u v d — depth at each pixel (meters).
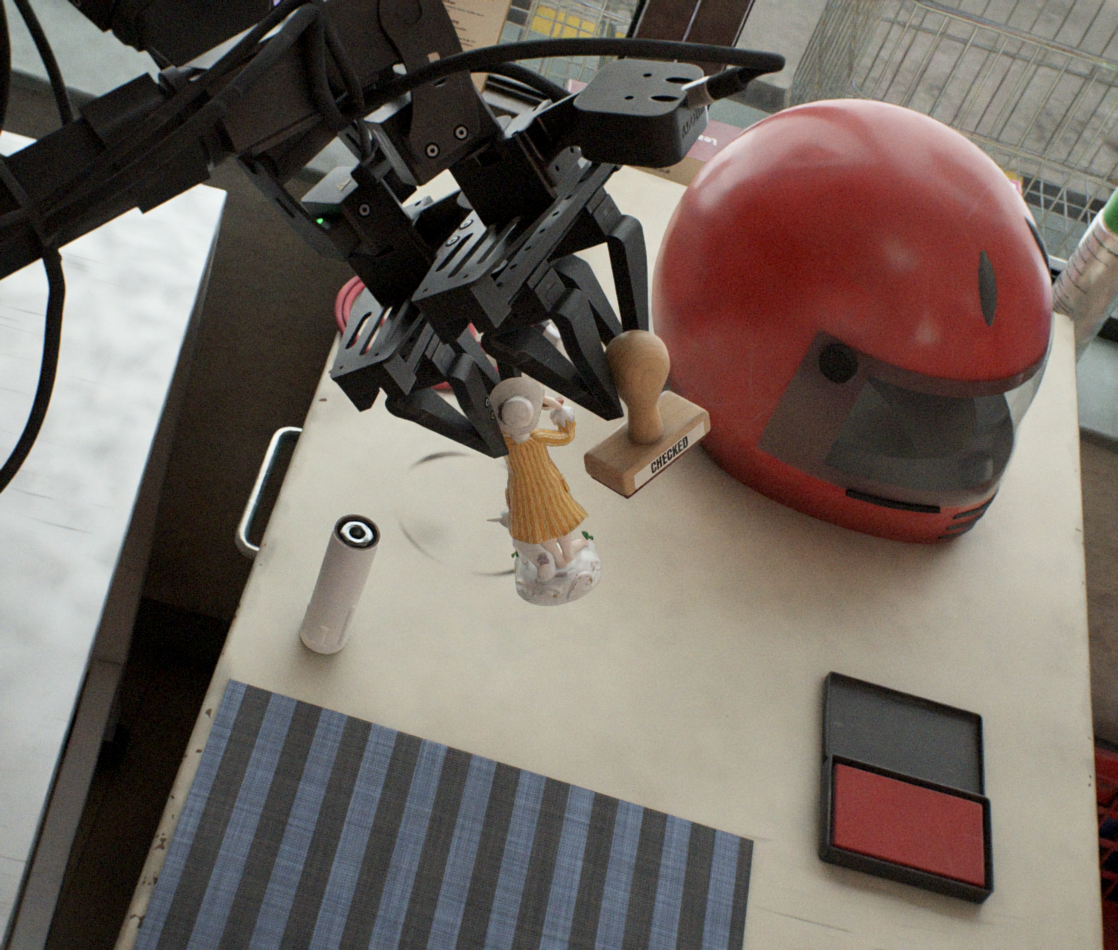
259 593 1.199
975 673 1.329
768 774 1.220
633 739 1.208
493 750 1.172
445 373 1.024
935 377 1.265
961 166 1.277
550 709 1.204
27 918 1.741
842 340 1.260
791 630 1.306
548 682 1.218
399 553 1.252
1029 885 1.222
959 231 1.251
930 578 1.377
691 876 1.151
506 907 1.101
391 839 1.108
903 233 1.245
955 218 1.253
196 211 1.514
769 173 1.287
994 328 1.264
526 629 1.241
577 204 0.902
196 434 1.944
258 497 1.368
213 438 1.944
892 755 1.255
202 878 1.058
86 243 1.456
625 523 1.327
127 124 0.812
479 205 0.884
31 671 1.199
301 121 0.806
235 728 1.127
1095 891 1.234
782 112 1.339
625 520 1.329
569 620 1.256
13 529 1.266
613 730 1.208
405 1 0.830
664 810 1.179
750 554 1.341
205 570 2.091
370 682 1.179
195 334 1.614
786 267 1.266
